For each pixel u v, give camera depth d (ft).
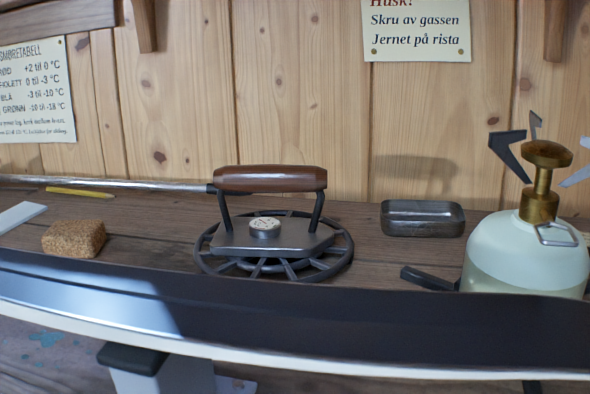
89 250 1.631
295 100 1.978
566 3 1.444
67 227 1.681
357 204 2.043
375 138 1.959
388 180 2.014
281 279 1.519
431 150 1.917
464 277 1.207
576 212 1.840
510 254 1.050
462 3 1.643
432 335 0.685
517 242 1.065
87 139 2.314
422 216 1.895
